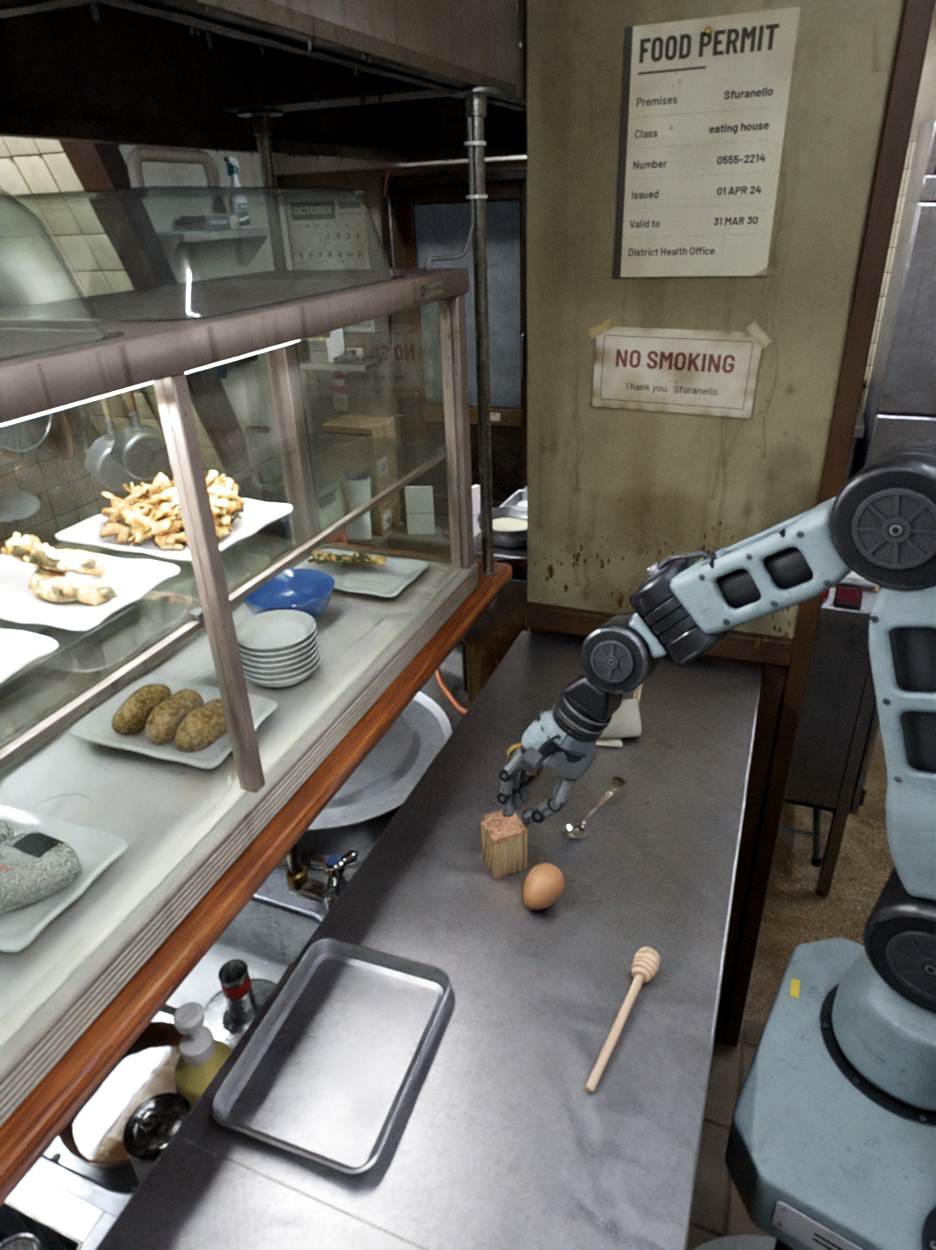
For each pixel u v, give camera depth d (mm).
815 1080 771
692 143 1053
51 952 611
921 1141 718
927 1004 701
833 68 968
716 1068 1714
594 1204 634
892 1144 717
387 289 848
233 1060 754
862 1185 688
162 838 654
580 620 1419
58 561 681
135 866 689
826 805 1993
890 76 951
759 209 1057
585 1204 635
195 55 1633
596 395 1246
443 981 809
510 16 1025
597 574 1388
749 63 994
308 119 2009
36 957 607
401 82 2393
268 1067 746
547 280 1201
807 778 1979
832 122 991
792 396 1146
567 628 1437
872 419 3318
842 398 1109
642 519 1313
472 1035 768
